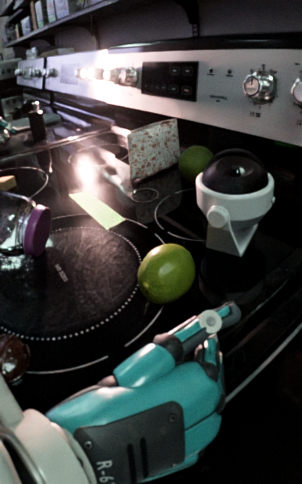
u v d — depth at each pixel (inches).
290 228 15.82
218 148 25.18
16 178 26.83
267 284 12.18
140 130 24.15
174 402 3.48
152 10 72.82
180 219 18.23
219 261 14.21
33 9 101.01
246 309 11.08
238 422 6.91
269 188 13.52
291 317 10.25
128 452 2.88
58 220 19.38
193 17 60.49
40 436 2.66
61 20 78.73
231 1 53.00
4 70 124.95
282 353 8.91
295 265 12.96
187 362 4.23
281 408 7.04
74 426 3.02
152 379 3.80
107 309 12.01
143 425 3.16
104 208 20.40
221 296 12.04
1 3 176.02
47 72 56.79
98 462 2.72
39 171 27.98
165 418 3.31
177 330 4.83
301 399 7.15
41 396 8.19
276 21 46.68
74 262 15.21
